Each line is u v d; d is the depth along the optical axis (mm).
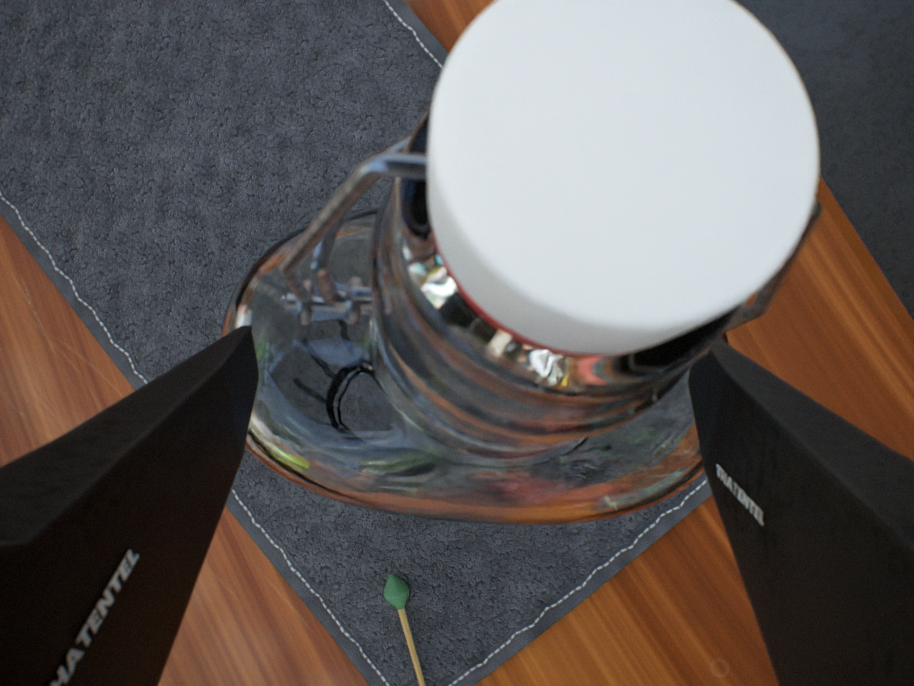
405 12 319
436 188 51
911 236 432
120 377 330
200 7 330
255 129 324
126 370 325
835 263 297
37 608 76
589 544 300
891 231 433
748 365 111
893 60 437
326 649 314
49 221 333
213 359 113
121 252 328
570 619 303
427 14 321
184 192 327
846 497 83
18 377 336
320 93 321
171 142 329
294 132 322
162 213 328
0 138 337
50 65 337
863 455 89
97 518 84
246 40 326
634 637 300
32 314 337
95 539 84
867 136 437
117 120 332
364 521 310
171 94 330
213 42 328
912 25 437
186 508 105
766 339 299
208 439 109
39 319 336
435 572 306
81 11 336
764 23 447
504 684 305
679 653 298
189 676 321
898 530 76
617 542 299
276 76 324
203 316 323
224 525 322
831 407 295
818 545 89
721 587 297
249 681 318
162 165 329
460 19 319
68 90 335
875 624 79
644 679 299
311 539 313
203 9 329
